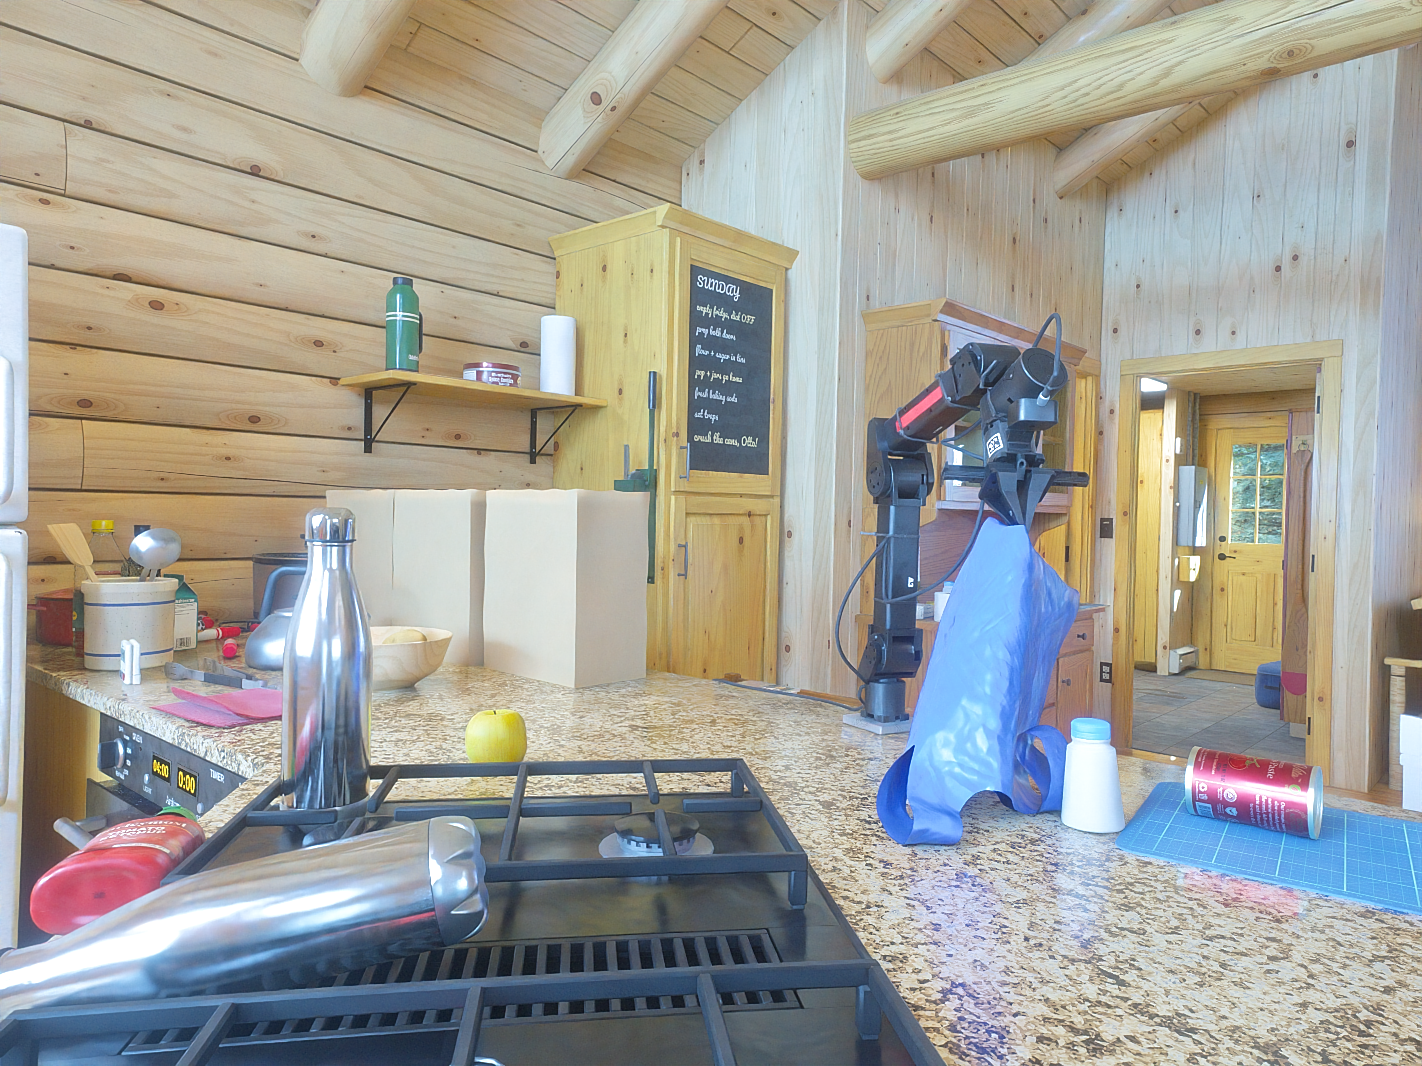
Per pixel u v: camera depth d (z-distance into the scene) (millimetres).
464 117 3186
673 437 3096
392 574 2157
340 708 905
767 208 3630
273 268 2719
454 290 3170
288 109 2756
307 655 897
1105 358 5284
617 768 1021
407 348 2814
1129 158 5082
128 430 2473
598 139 3361
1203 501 7913
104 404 2428
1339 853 944
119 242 2439
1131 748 5238
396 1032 574
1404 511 5197
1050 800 1025
